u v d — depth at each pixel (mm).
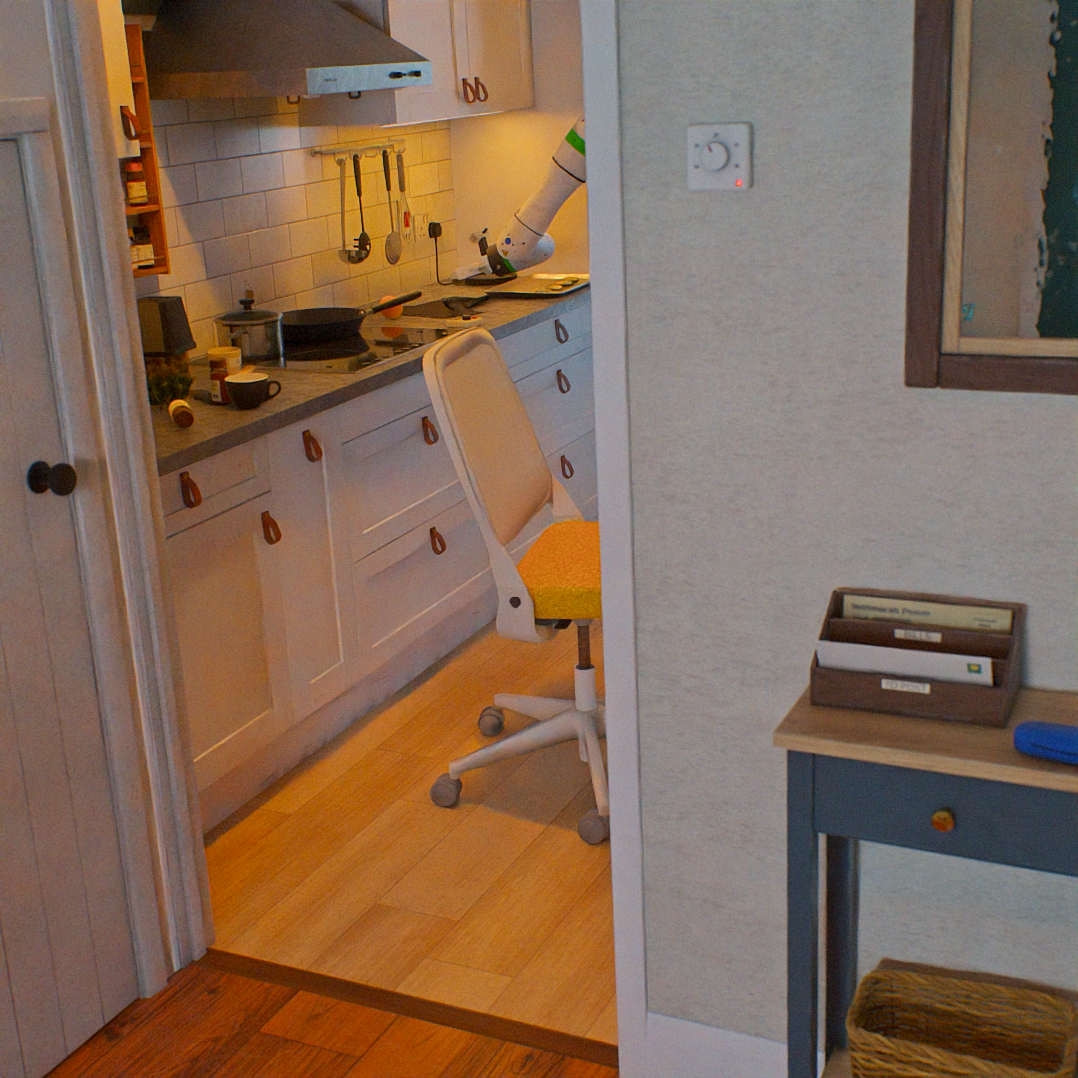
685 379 2204
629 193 2159
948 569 2123
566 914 3120
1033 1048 2213
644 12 2076
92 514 2646
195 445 3193
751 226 2099
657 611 2333
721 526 2247
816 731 2002
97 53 2568
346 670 3877
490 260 4715
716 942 2462
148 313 3395
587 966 2942
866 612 2131
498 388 3636
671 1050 2537
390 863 3349
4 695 2521
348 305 4795
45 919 2657
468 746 3891
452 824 3504
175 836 2939
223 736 3451
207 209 4135
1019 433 2029
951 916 2275
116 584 2738
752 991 2460
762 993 2454
